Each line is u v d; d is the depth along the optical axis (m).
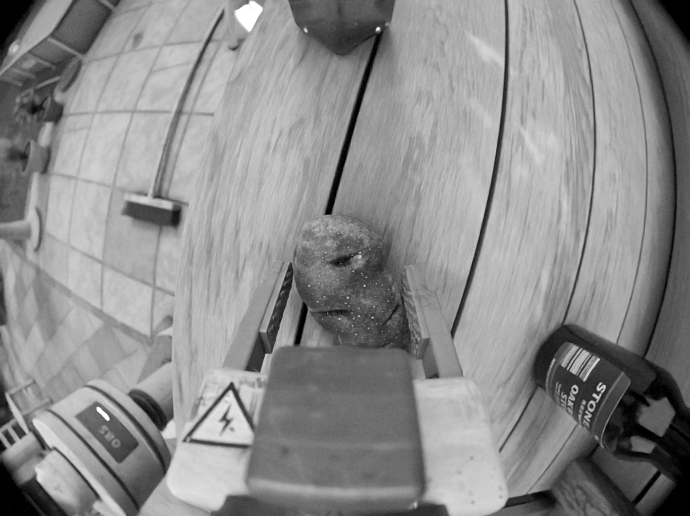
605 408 0.099
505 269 0.188
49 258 1.089
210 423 0.059
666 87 0.142
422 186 0.184
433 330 0.113
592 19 0.154
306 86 0.178
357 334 0.148
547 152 0.178
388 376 0.054
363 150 0.182
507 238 0.186
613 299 0.188
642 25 0.138
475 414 0.064
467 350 0.194
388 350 0.061
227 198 0.187
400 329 0.159
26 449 0.172
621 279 0.186
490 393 0.198
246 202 0.187
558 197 0.181
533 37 0.166
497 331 0.193
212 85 0.985
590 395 0.117
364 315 0.144
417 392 0.072
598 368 0.122
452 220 0.185
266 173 0.185
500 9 0.164
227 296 0.194
